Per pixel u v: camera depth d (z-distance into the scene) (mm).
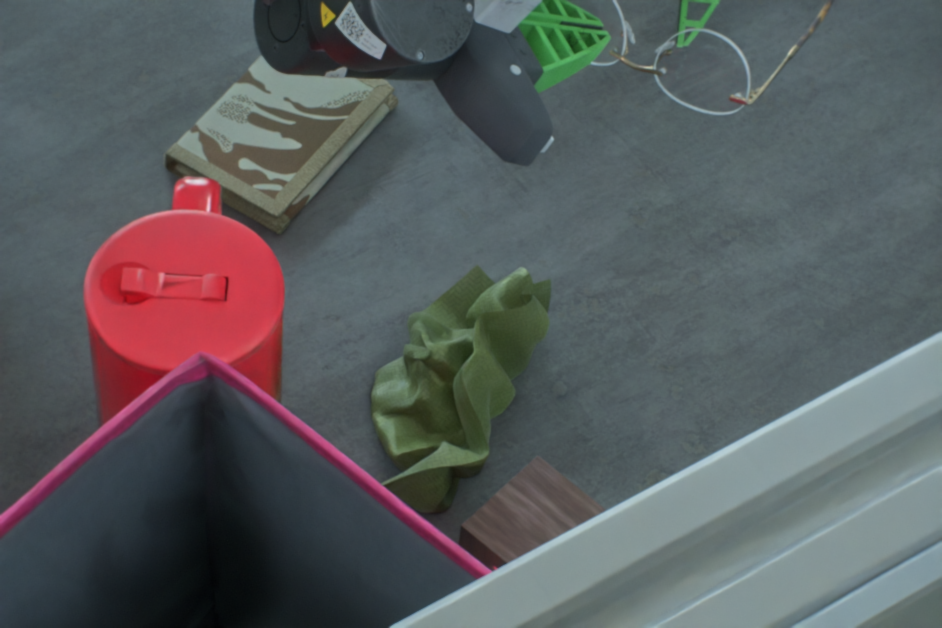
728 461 372
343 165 1523
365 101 1533
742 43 1604
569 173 1533
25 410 1406
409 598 1118
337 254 1485
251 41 1574
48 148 1513
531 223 1509
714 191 1534
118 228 1483
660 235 1511
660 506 367
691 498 368
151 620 1239
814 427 377
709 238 1513
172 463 1151
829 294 1496
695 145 1553
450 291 1457
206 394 1128
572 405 1436
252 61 1565
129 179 1505
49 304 1448
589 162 1539
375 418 1405
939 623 380
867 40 1614
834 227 1525
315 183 1502
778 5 1626
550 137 1157
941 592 367
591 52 1229
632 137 1553
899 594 362
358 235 1494
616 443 1424
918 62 1607
